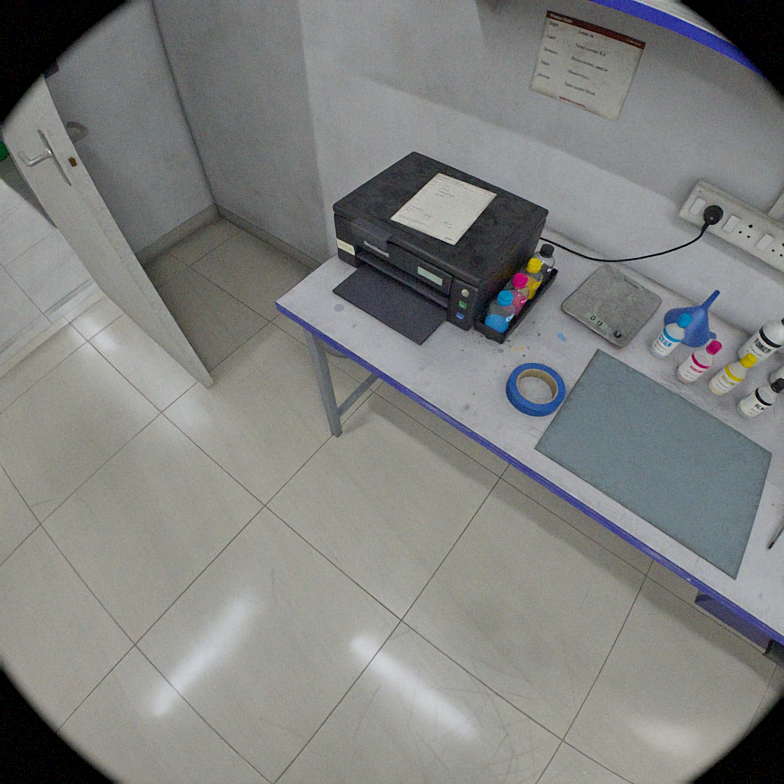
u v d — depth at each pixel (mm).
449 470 1548
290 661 1216
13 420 1585
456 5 826
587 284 976
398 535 1423
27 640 1173
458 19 849
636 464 762
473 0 798
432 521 1451
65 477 1475
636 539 695
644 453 773
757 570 664
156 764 1035
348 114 1239
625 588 1348
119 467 1507
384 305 928
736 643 1246
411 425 1638
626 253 1021
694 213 816
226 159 1819
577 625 1289
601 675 1212
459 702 1173
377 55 1033
